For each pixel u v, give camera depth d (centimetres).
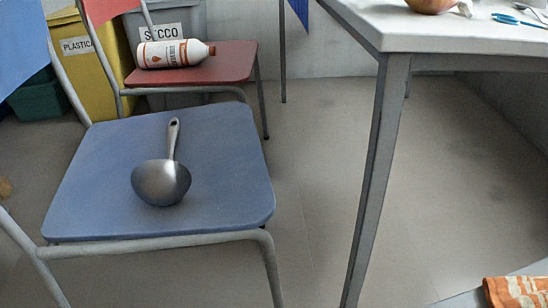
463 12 37.4
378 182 40.8
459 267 92.5
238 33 191.8
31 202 121.2
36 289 88.0
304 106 179.2
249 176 58.9
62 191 56.4
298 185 127.2
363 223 44.9
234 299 88.4
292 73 209.0
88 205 53.4
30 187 129.2
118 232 48.4
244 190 55.9
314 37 196.4
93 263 97.7
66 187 57.4
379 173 40.0
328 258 99.1
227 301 87.9
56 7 170.0
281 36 161.5
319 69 208.6
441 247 99.4
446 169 131.6
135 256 100.6
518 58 32.1
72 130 168.6
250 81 209.2
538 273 38.5
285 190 125.1
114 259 99.3
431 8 34.4
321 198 120.9
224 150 65.7
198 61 103.2
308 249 102.2
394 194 120.9
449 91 193.5
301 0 69.2
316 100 184.8
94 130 74.4
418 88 196.8
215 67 103.5
